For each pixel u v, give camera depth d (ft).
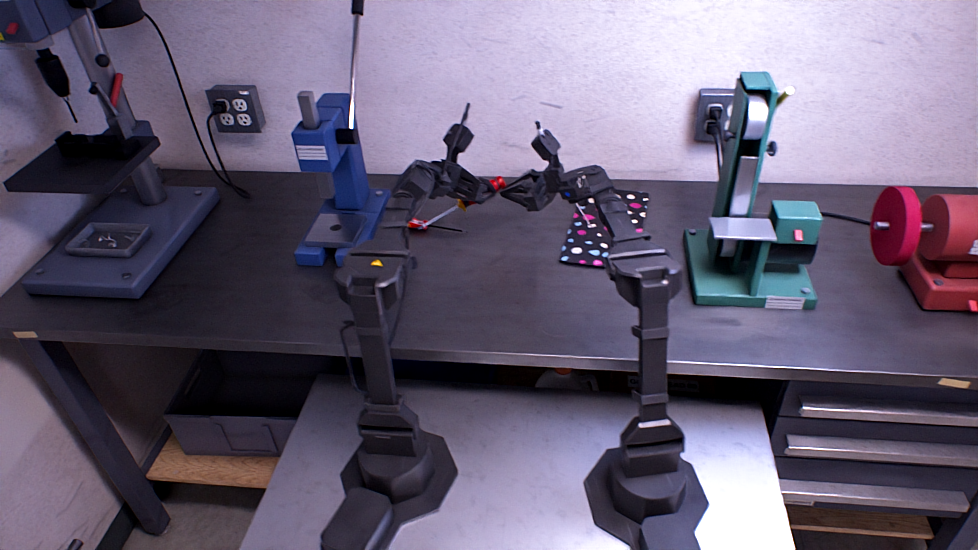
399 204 3.852
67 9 4.234
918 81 4.969
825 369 3.934
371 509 3.732
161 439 6.405
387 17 5.104
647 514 3.682
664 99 5.266
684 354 4.070
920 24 4.724
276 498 4.014
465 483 4.045
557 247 4.974
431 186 3.742
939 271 4.283
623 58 5.102
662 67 5.112
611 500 3.884
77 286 4.652
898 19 4.720
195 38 5.377
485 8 4.983
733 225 4.107
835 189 5.448
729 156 4.079
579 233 5.070
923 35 4.767
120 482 5.820
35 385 5.202
